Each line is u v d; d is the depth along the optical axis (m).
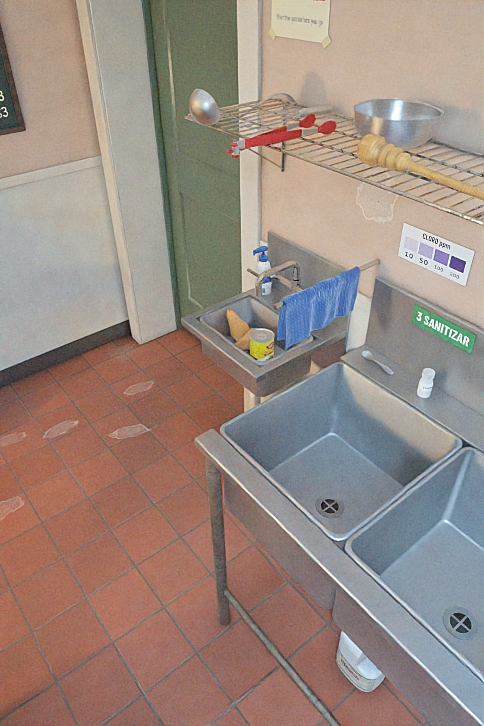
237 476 1.206
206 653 1.767
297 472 1.571
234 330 1.770
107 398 2.763
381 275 1.463
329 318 1.412
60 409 2.701
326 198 1.511
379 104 1.157
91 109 2.440
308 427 1.593
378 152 0.998
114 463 2.420
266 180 1.684
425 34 1.097
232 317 1.746
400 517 1.195
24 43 2.143
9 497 2.274
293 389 1.443
